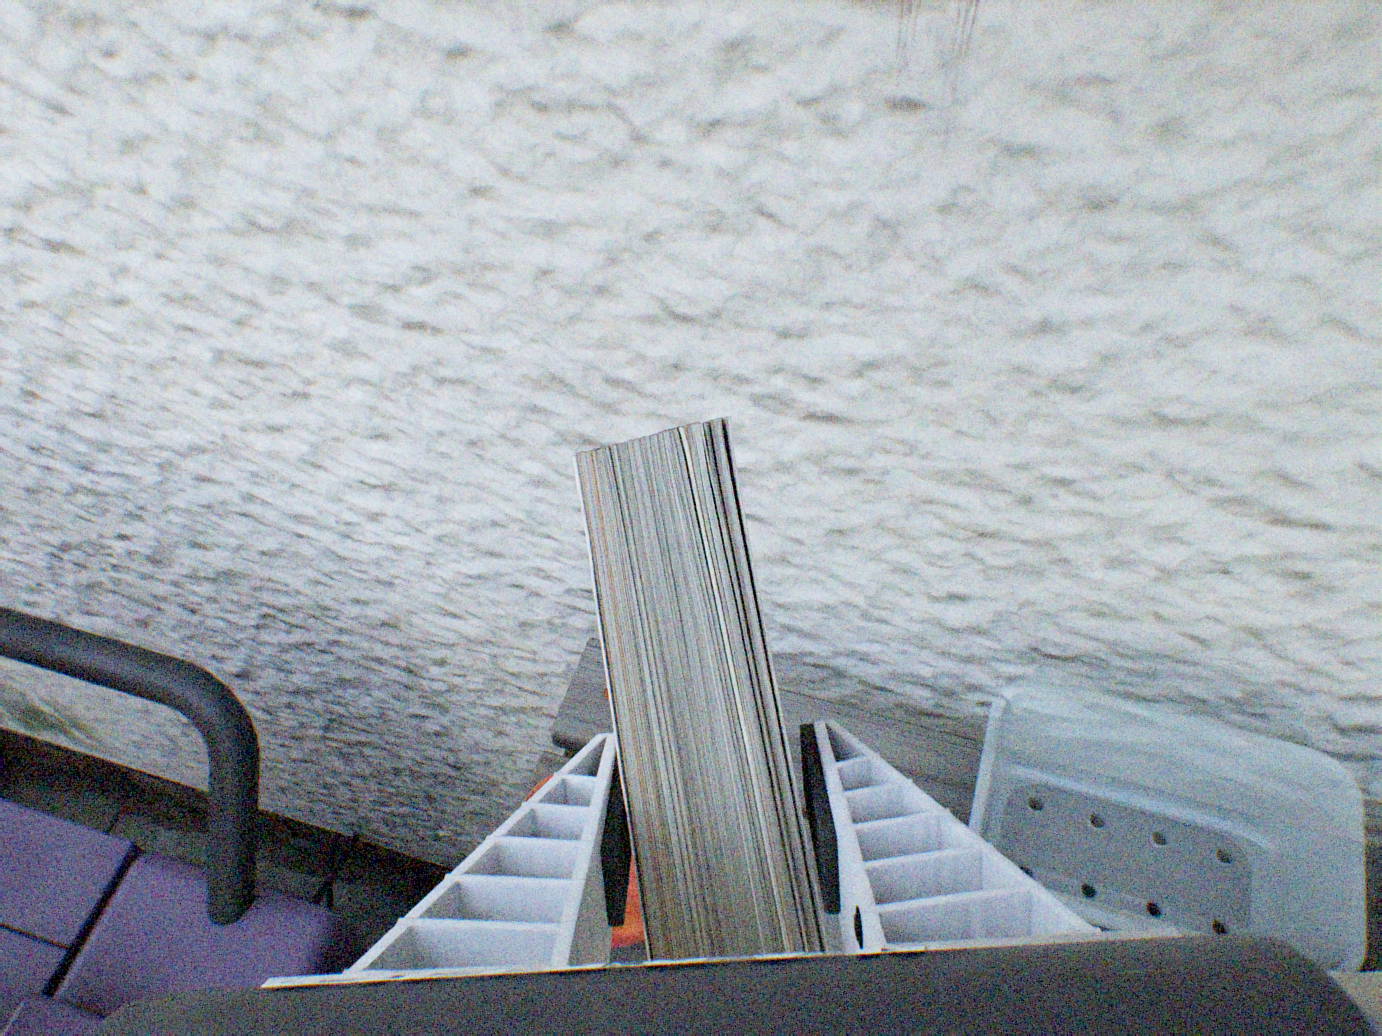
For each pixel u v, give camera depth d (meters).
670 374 0.445
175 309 0.512
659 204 0.376
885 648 0.565
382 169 0.402
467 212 0.406
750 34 0.316
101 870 0.621
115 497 0.698
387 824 1.141
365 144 0.394
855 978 0.063
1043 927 0.115
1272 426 0.374
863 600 0.535
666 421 0.470
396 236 0.428
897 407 0.421
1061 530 0.450
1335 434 0.369
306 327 0.493
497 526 0.583
